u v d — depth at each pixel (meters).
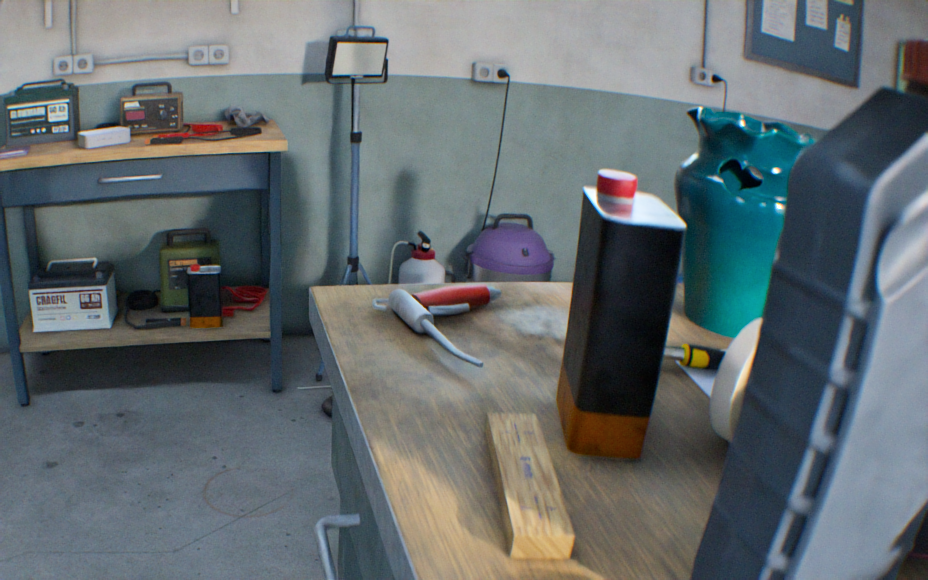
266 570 1.831
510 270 2.678
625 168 2.924
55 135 2.367
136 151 2.171
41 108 2.313
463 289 0.850
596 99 2.773
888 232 0.269
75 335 2.506
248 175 2.274
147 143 2.199
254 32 2.510
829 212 0.295
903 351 0.296
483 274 2.751
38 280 2.478
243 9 2.464
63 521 1.973
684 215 0.804
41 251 2.767
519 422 0.604
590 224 0.557
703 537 0.434
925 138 0.262
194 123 2.603
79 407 2.530
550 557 0.483
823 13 2.638
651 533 0.502
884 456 0.325
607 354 0.551
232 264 2.907
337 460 0.778
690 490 0.547
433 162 2.825
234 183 2.280
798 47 2.715
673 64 2.728
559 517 0.492
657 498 0.539
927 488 0.356
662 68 2.733
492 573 0.471
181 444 2.335
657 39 2.672
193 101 2.598
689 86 2.779
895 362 0.298
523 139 2.822
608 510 0.528
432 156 2.813
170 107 2.359
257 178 2.283
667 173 2.954
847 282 0.291
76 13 2.375
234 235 2.856
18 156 2.150
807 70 2.763
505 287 0.938
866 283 0.286
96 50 2.453
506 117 2.773
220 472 2.205
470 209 2.931
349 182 2.821
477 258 2.741
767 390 0.357
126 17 2.414
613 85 2.751
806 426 0.328
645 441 0.613
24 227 2.712
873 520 0.347
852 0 2.609
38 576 1.771
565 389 0.632
